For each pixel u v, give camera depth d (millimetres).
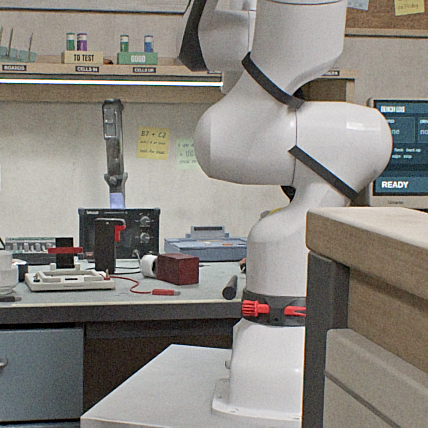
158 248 2152
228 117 1235
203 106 2364
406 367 440
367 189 2297
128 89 2287
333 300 516
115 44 2306
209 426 1181
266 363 1214
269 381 1204
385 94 2437
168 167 2372
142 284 1873
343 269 514
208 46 1540
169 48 2329
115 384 2433
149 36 2125
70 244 1896
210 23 1528
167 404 1266
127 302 1697
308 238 541
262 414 1198
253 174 1252
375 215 507
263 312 1255
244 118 1222
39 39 2275
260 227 1278
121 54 2092
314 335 540
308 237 541
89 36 2293
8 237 2219
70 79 2039
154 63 2102
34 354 1685
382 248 444
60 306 1665
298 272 1253
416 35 2413
